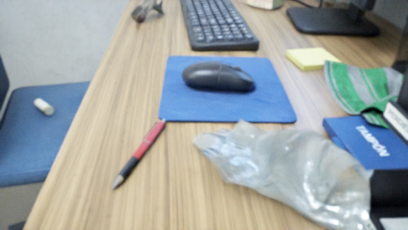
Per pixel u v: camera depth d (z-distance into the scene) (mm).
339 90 595
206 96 556
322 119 517
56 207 356
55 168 406
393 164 407
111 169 408
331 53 742
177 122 497
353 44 794
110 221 344
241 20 830
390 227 339
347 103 558
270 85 596
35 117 1009
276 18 945
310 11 962
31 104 1076
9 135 937
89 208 357
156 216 351
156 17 915
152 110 522
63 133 959
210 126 491
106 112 513
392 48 780
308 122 509
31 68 1509
